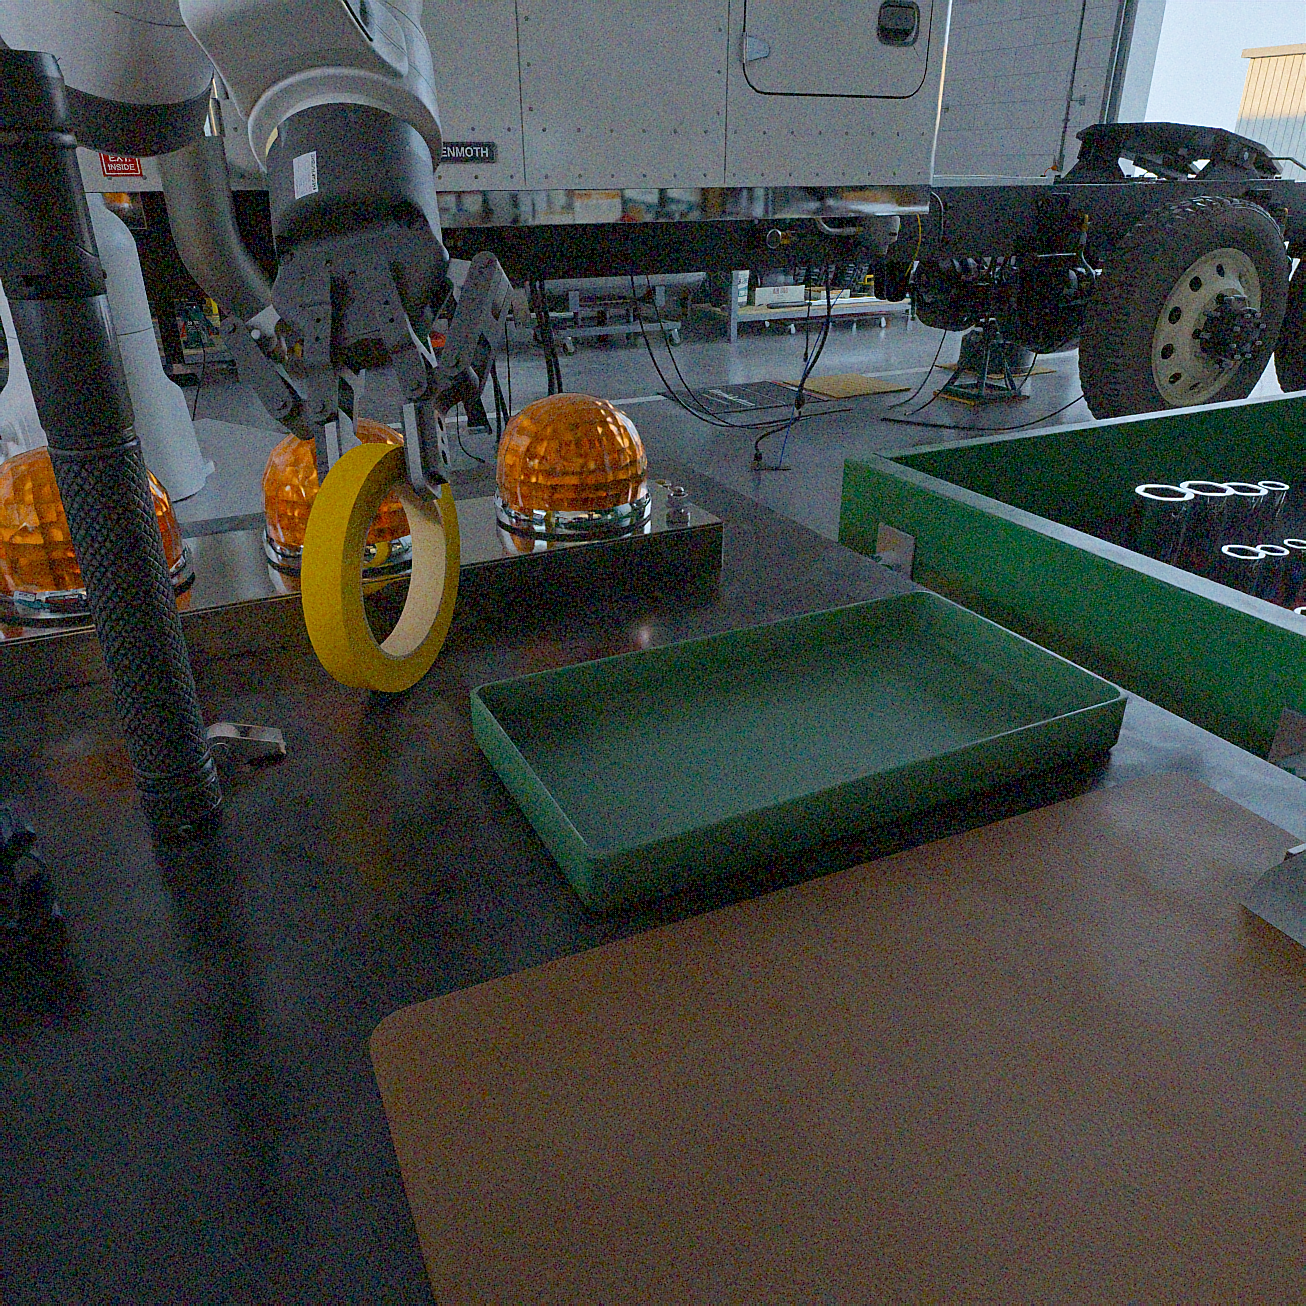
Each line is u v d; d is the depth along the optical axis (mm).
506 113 2485
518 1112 258
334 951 315
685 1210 234
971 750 377
